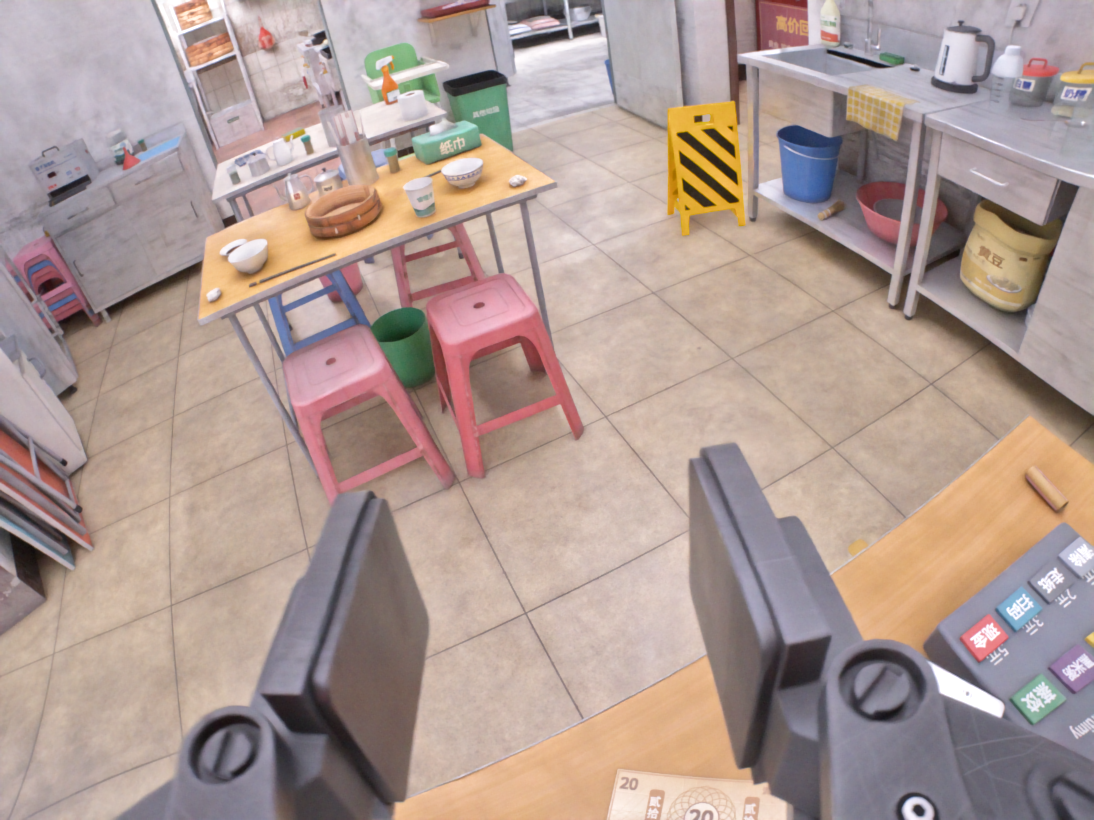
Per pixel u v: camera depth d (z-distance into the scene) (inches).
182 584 66.39
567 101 181.35
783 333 83.64
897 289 81.25
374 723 2.77
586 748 17.89
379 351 64.11
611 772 17.15
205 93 230.64
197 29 212.31
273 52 234.18
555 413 78.91
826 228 90.66
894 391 72.04
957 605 18.62
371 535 3.28
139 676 56.92
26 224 115.89
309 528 70.69
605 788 16.78
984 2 65.24
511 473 72.60
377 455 78.19
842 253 96.77
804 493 63.60
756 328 85.32
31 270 111.57
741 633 2.61
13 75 99.81
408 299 92.79
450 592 61.76
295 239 64.18
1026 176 52.73
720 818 15.34
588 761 17.54
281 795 1.98
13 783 48.73
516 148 153.93
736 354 81.89
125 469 84.18
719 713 17.99
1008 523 20.42
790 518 3.29
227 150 224.47
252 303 57.83
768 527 2.79
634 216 115.39
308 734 2.40
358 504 3.44
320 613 2.68
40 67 100.99
